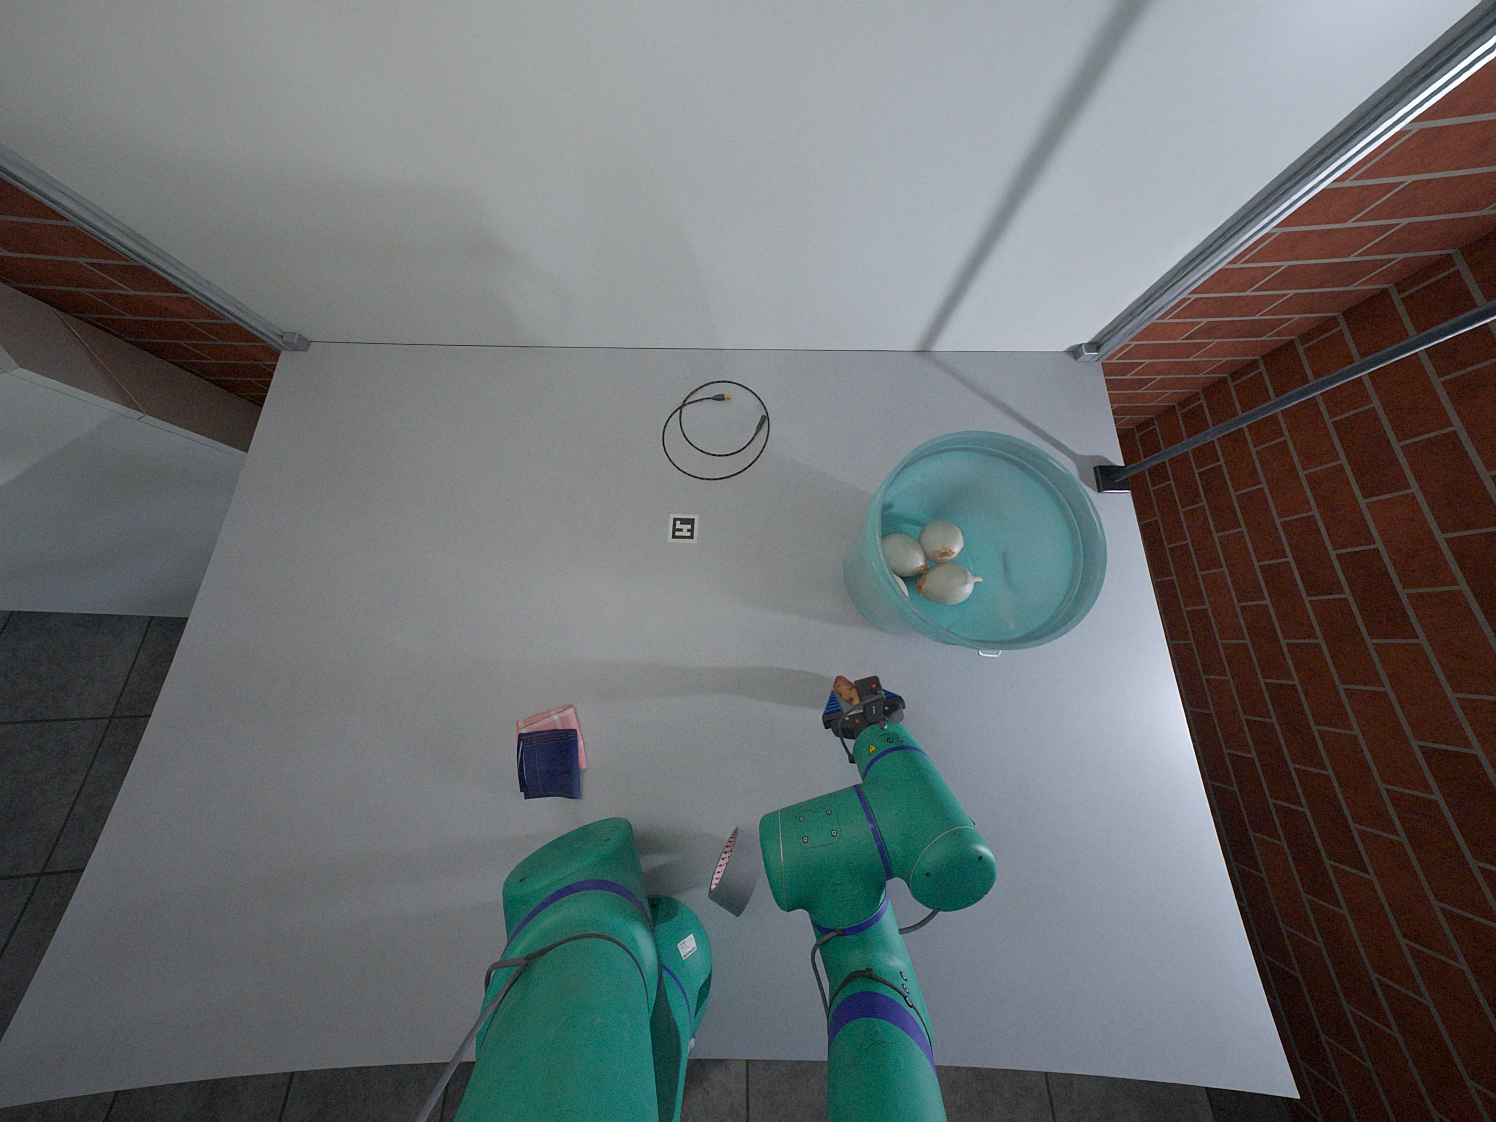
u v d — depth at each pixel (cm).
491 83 51.3
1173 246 70.7
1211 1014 65.3
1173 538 145.9
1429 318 96.4
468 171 60.4
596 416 90.1
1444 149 75.9
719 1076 124.3
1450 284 94.4
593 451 88.0
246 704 75.6
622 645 78.2
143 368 109.3
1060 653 78.0
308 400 90.8
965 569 74.0
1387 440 101.0
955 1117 122.5
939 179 60.5
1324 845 112.3
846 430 89.4
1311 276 97.8
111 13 48.9
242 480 86.2
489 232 68.9
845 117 53.7
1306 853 115.6
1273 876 122.4
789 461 87.6
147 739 74.3
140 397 99.6
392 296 81.8
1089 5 45.4
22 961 132.6
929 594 74.7
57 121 58.6
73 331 101.6
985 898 68.5
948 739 74.3
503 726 74.7
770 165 58.8
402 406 90.5
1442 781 95.3
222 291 82.0
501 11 45.9
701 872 69.2
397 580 81.2
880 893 46.9
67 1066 64.3
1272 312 107.3
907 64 49.1
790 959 66.4
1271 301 104.0
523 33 47.3
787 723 74.9
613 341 92.5
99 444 95.0
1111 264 73.6
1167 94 52.3
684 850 70.0
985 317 84.9
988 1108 123.1
